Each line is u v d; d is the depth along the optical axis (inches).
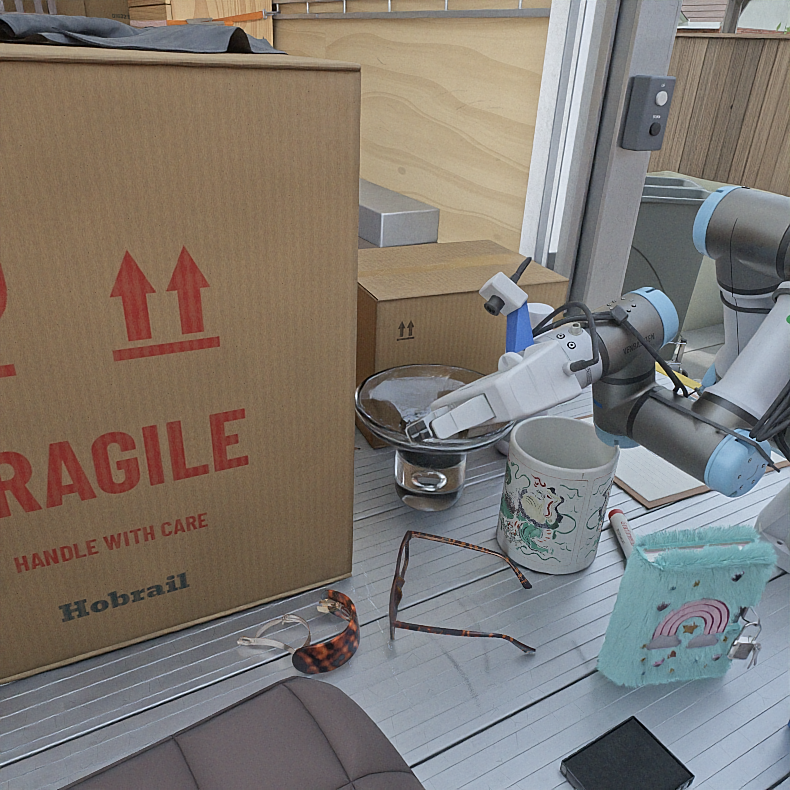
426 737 22.57
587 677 25.10
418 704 23.74
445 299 35.84
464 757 22.00
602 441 28.65
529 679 24.89
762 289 27.05
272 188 20.27
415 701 23.79
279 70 18.96
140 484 22.65
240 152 19.41
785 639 27.15
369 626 26.81
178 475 23.14
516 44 61.51
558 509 28.23
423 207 77.54
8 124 16.69
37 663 23.96
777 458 39.08
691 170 175.33
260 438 24.00
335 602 26.62
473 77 67.70
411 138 79.75
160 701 23.41
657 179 130.20
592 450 30.96
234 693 23.81
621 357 24.85
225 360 22.06
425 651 25.83
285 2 99.94
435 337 36.67
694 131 172.40
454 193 74.42
